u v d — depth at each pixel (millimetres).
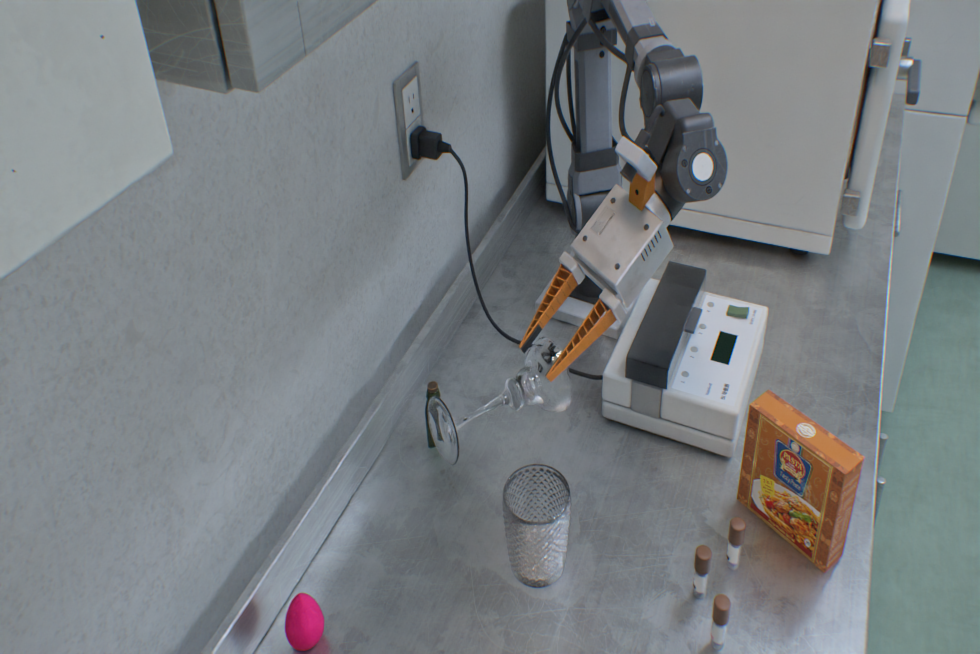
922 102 2007
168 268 833
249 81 447
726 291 1422
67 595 784
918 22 1938
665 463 1149
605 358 1310
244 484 1003
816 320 1358
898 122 1823
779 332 1340
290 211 1002
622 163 1517
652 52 986
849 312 1369
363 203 1155
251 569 1046
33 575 746
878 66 1284
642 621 976
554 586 1013
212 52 446
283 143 970
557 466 1151
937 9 1913
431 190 1346
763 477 1047
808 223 1433
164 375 851
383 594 1015
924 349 2706
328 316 1117
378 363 1269
